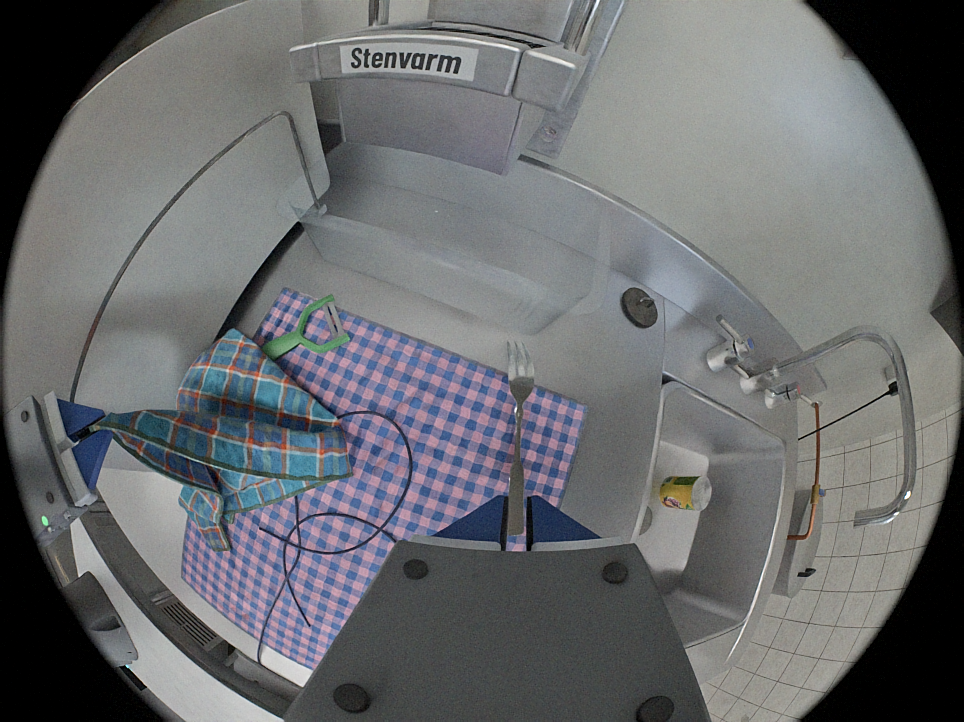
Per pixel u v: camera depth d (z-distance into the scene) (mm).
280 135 180
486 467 245
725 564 335
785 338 285
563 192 282
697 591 357
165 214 102
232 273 217
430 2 98
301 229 300
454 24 102
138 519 120
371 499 218
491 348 287
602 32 100
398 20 126
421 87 93
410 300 290
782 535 262
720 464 502
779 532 263
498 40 60
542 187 286
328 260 290
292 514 196
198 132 89
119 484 121
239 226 198
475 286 309
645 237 290
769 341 313
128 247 76
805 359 220
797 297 231
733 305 303
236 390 188
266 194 213
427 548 61
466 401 263
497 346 289
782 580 267
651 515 481
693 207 236
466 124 111
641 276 349
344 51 62
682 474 524
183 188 103
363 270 293
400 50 64
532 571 52
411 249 312
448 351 277
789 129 81
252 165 171
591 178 269
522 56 63
